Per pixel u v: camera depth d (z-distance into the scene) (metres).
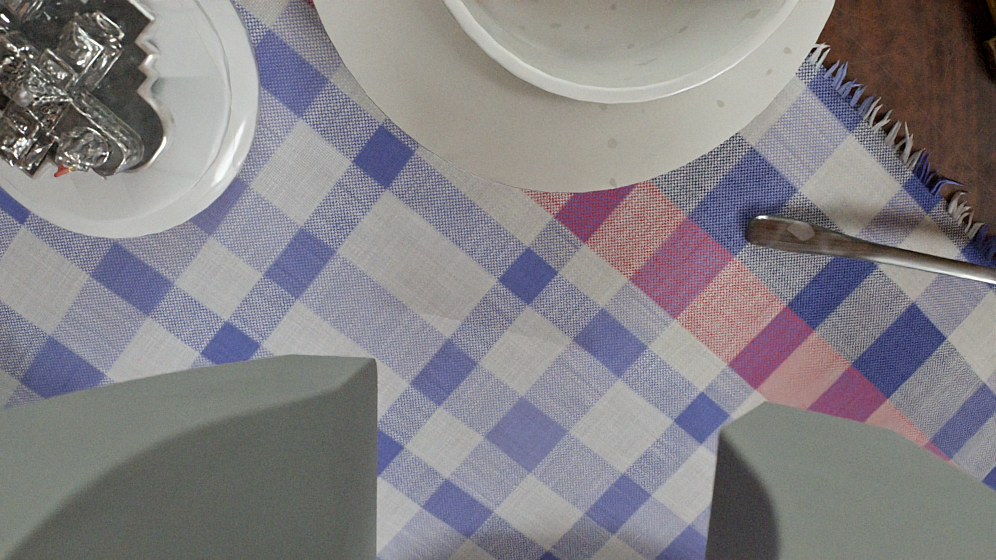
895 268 0.247
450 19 0.206
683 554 0.275
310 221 0.231
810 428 0.081
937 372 0.259
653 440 0.261
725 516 0.069
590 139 0.213
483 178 0.213
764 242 0.238
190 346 0.241
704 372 0.254
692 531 0.273
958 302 0.252
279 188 0.228
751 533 0.060
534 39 0.191
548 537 0.270
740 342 0.251
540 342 0.247
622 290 0.244
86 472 0.052
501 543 0.270
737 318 0.249
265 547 0.074
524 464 0.261
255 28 0.214
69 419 0.063
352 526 0.094
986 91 0.231
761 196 0.237
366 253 0.235
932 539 0.050
